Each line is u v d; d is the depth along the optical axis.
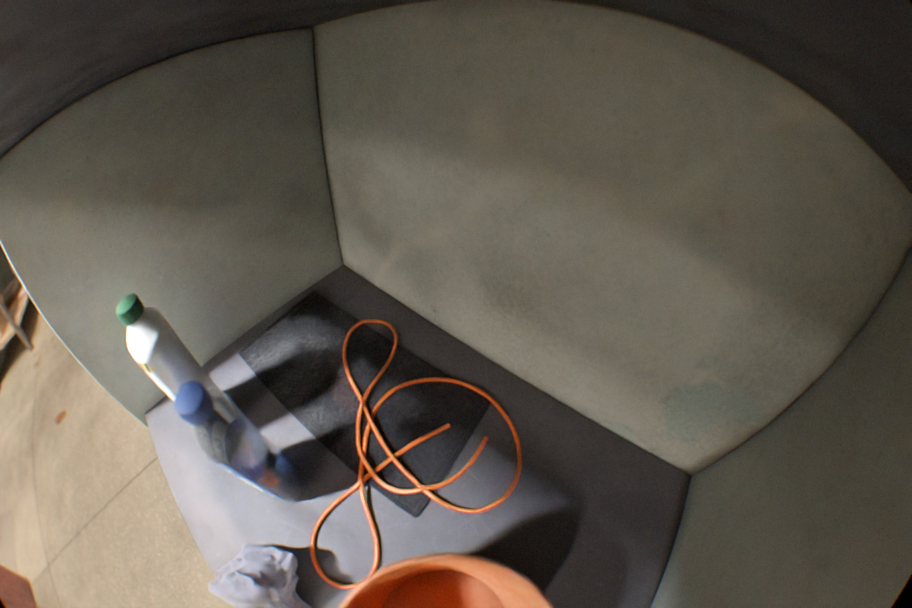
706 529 0.195
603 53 0.170
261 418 0.354
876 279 0.067
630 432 0.347
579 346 0.337
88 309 0.201
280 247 0.465
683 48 0.128
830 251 0.104
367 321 0.492
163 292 0.306
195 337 0.375
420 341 0.477
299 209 0.466
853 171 0.065
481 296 0.402
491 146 0.279
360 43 0.295
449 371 0.439
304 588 0.205
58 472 0.290
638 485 0.303
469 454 0.348
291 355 0.433
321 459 0.326
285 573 0.187
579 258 0.283
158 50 0.136
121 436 0.513
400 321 0.505
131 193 0.221
